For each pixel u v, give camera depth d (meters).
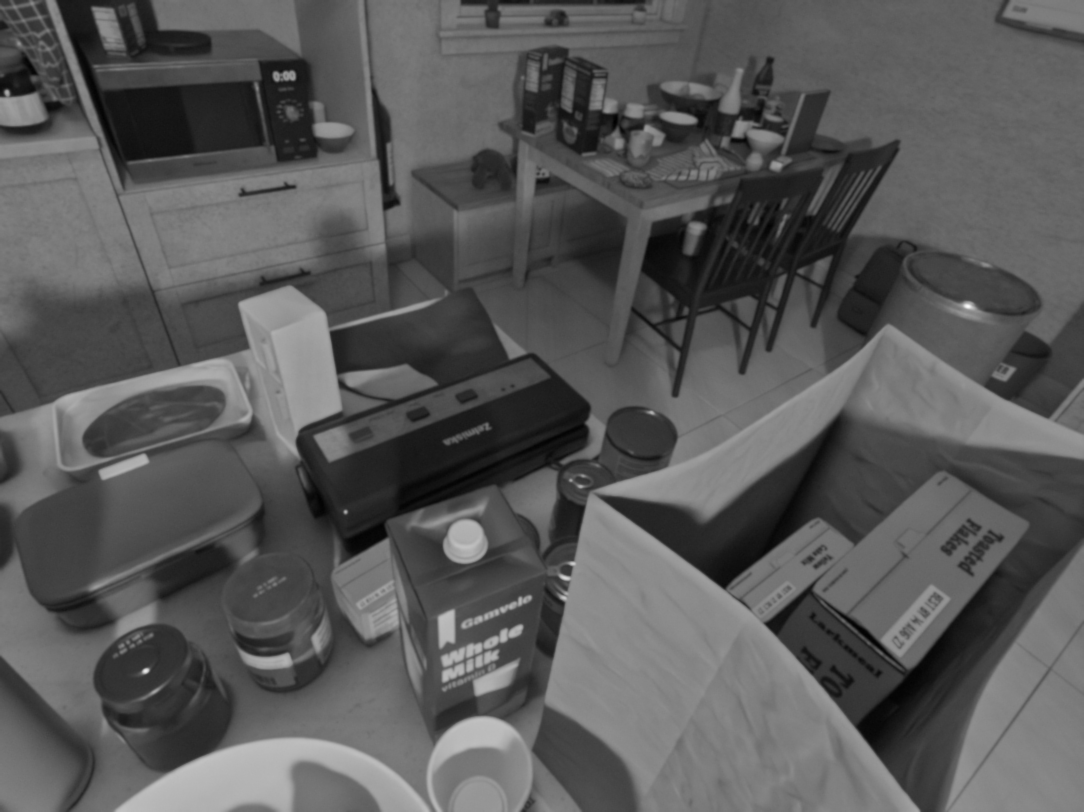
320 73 2.171
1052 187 2.368
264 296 0.711
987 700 1.608
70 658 0.586
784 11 2.969
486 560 0.447
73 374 1.872
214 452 0.709
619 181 2.115
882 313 2.151
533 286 2.991
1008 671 1.678
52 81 1.478
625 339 2.722
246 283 2.022
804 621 0.395
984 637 0.425
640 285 3.102
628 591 0.350
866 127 2.840
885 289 2.815
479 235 2.741
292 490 0.763
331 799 0.475
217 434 0.793
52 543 0.601
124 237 1.737
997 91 2.408
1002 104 2.408
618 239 3.360
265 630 0.511
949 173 2.631
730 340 2.797
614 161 2.243
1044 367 2.582
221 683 0.549
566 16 2.829
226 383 0.892
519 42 2.751
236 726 0.555
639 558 0.328
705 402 2.438
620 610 0.365
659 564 0.319
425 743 0.560
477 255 2.800
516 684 0.549
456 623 0.429
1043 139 2.343
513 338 2.643
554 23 2.787
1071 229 2.363
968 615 0.530
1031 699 1.622
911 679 0.601
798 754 0.285
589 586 0.374
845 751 0.257
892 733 0.450
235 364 0.934
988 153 2.497
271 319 0.677
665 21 3.221
